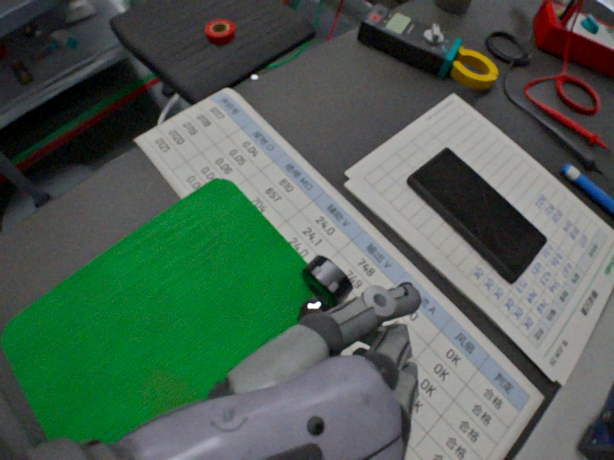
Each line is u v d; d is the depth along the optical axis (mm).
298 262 335
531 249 345
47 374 268
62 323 288
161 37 716
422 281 341
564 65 512
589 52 510
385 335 162
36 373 267
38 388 262
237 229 344
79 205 345
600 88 517
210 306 309
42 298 296
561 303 336
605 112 490
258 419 100
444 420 286
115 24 703
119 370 277
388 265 346
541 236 354
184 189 363
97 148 1255
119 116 1330
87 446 81
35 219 333
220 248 334
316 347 130
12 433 70
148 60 689
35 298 299
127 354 284
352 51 487
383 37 471
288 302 317
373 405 117
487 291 336
